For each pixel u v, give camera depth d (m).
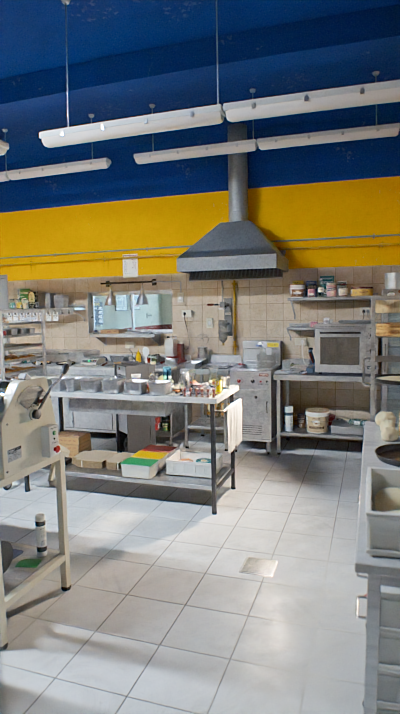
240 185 5.691
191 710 1.942
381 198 5.499
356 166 5.552
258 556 3.185
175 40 3.828
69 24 3.563
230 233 5.533
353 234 5.623
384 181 5.475
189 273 5.845
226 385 4.152
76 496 4.275
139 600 2.717
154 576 2.965
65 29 3.627
